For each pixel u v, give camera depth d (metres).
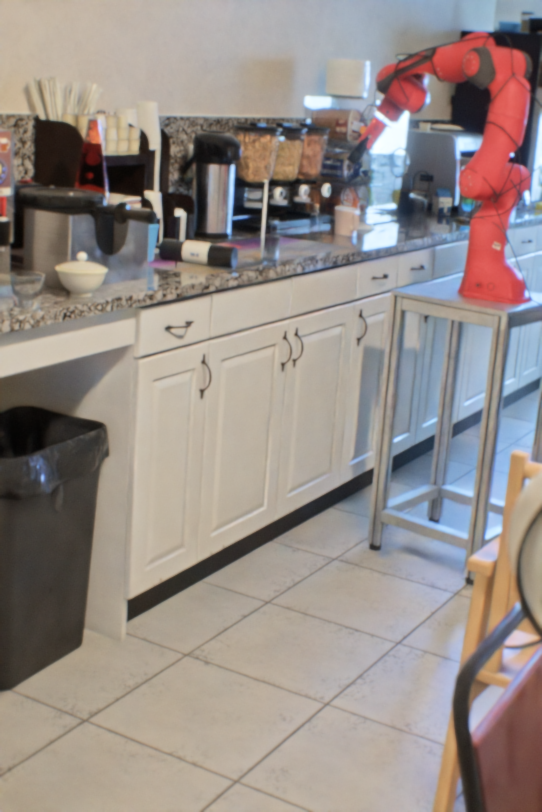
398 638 3.191
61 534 2.825
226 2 3.985
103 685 2.843
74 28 3.370
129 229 2.888
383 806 2.444
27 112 3.270
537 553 0.624
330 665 3.018
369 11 4.865
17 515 2.657
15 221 2.964
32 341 2.537
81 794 2.413
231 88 4.109
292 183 4.225
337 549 3.768
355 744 2.666
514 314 3.376
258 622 3.228
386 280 3.989
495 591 1.843
